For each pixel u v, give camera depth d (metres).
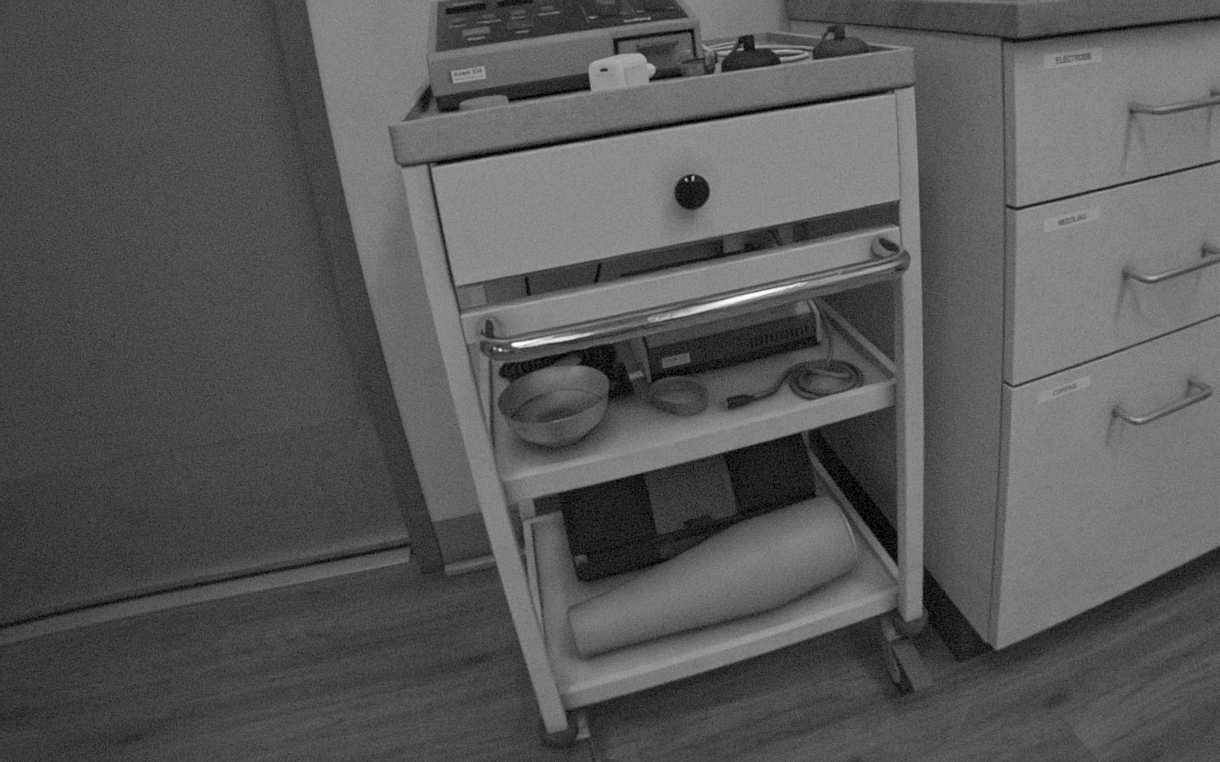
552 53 0.824
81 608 1.210
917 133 0.910
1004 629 0.893
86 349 1.124
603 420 0.901
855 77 0.751
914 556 0.923
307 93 1.068
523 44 0.815
